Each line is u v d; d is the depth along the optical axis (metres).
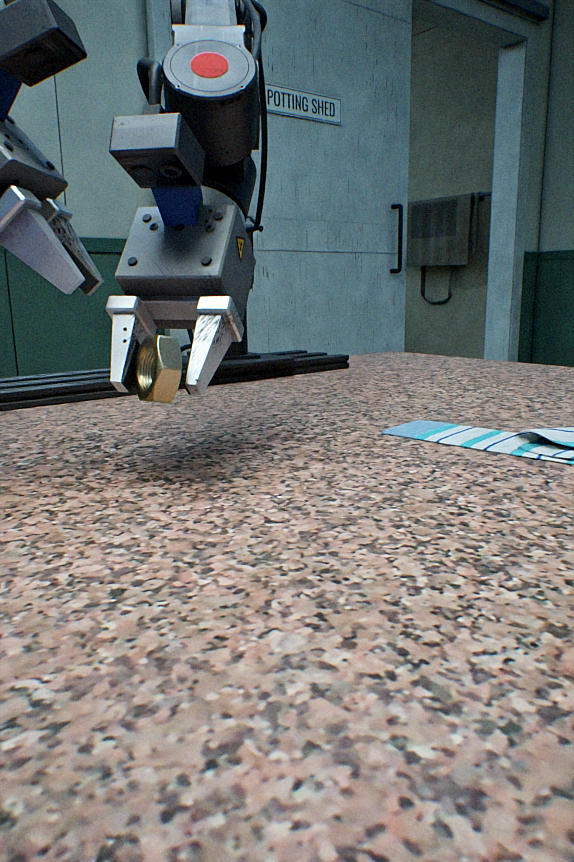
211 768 0.170
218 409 0.667
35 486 0.417
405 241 3.009
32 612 0.254
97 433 0.566
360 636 0.233
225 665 0.217
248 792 0.162
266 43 2.395
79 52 0.381
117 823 0.153
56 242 0.375
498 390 0.754
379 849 0.145
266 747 0.178
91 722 0.189
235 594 0.266
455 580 0.275
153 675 0.212
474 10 3.124
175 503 0.379
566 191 3.620
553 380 0.823
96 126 2.127
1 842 0.149
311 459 0.470
